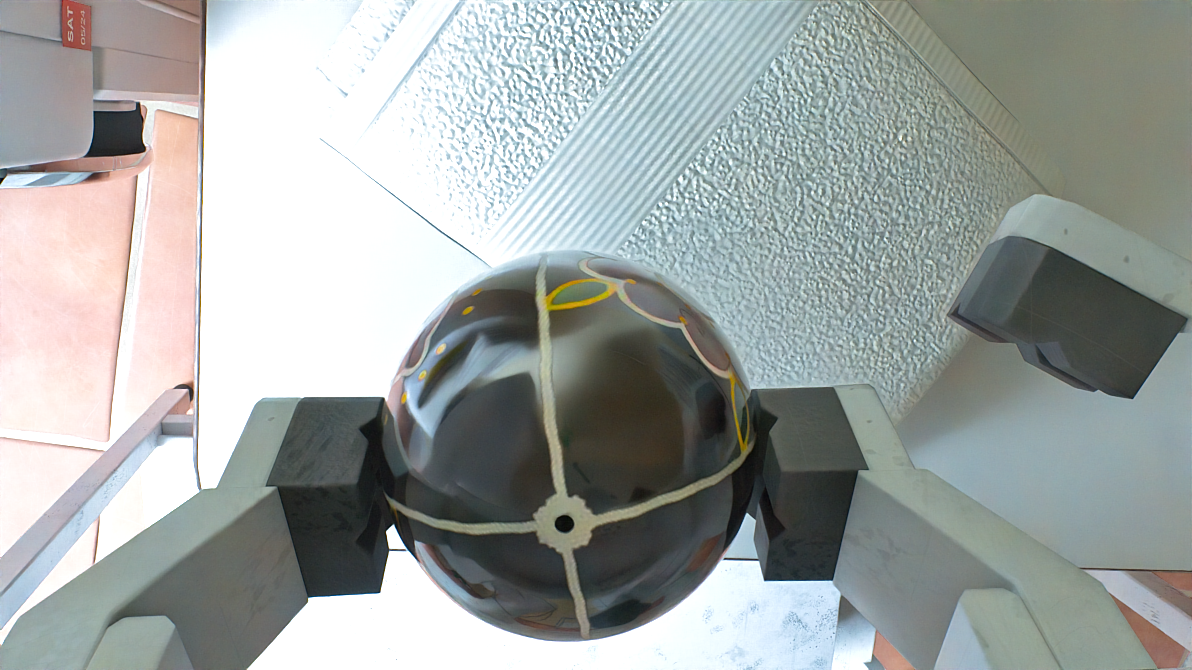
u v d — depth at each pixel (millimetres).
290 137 330
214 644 87
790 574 102
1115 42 380
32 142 287
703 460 83
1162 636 1452
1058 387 418
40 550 667
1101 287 87
